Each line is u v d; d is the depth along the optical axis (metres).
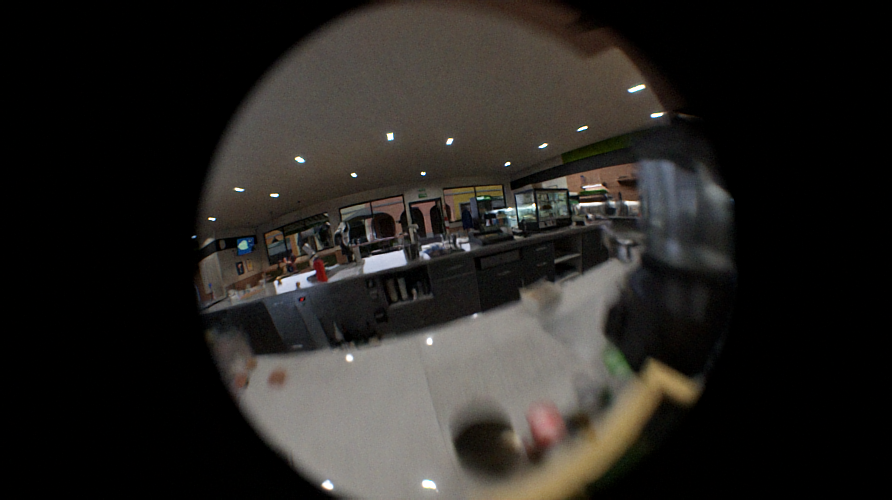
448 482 0.101
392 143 2.624
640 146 0.150
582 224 2.030
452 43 0.810
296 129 1.207
